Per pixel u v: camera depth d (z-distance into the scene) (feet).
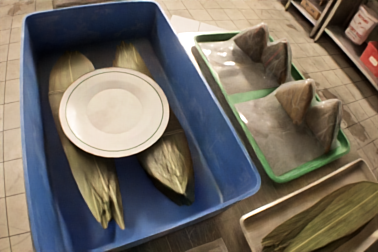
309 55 7.951
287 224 1.500
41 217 0.994
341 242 1.441
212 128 1.538
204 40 2.512
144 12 2.039
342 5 7.977
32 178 1.041
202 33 2.480
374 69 6.911
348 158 2.036
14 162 3.965
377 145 6.205
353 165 1.947
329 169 1.920
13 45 5.529
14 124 4.375
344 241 1.448
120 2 1.879
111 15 1.929
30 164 1.070
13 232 3.319
